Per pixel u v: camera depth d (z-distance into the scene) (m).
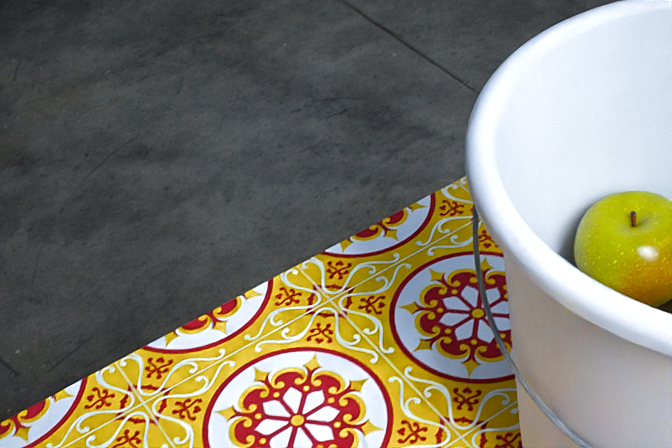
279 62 2.573
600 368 0.546
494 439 0.769
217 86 2.522
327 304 0.878
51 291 2.071
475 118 0.593
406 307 0.869
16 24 2.798
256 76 2.539
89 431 0.804
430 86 2.454
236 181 2.265
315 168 2.275
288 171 2.275
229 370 0.836
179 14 2.768
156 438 0.794
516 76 0.623
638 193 0.712
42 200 2.271
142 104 2.494
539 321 0.576
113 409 0.817
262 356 0.843
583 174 0.719
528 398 0.656
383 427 0.785
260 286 0.899
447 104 2.400
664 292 0.687
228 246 2.122
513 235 0.524
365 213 2.160
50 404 0.825
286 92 2.482
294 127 2.384
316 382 0.820
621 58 0.676
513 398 0.794
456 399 0.798
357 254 0.917
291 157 2.308
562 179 0.707
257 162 2.305
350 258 0.915
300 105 2.441
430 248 0.916
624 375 0.536
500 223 0.532
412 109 2.397
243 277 2.056
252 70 2.558
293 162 2.295
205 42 2.663
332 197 2.203
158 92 2.524
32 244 2.173
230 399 0.815
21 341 1.982
